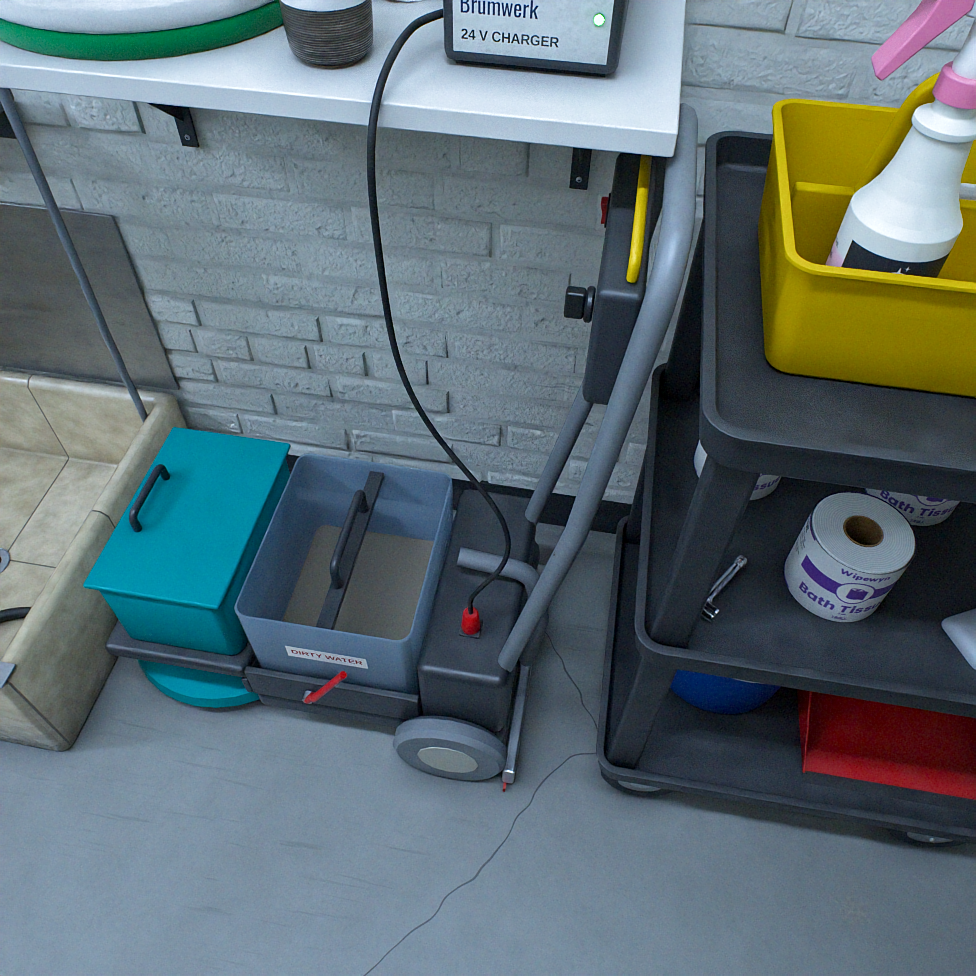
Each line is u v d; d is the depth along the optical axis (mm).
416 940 1194
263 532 1267
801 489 1067
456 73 704
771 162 770
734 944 1197
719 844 1285
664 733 1231
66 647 1302
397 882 1243
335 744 1375
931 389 688
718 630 934
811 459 621
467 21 678
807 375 701
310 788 1329
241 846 1271
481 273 1226
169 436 1320
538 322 1283
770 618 945
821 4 881
